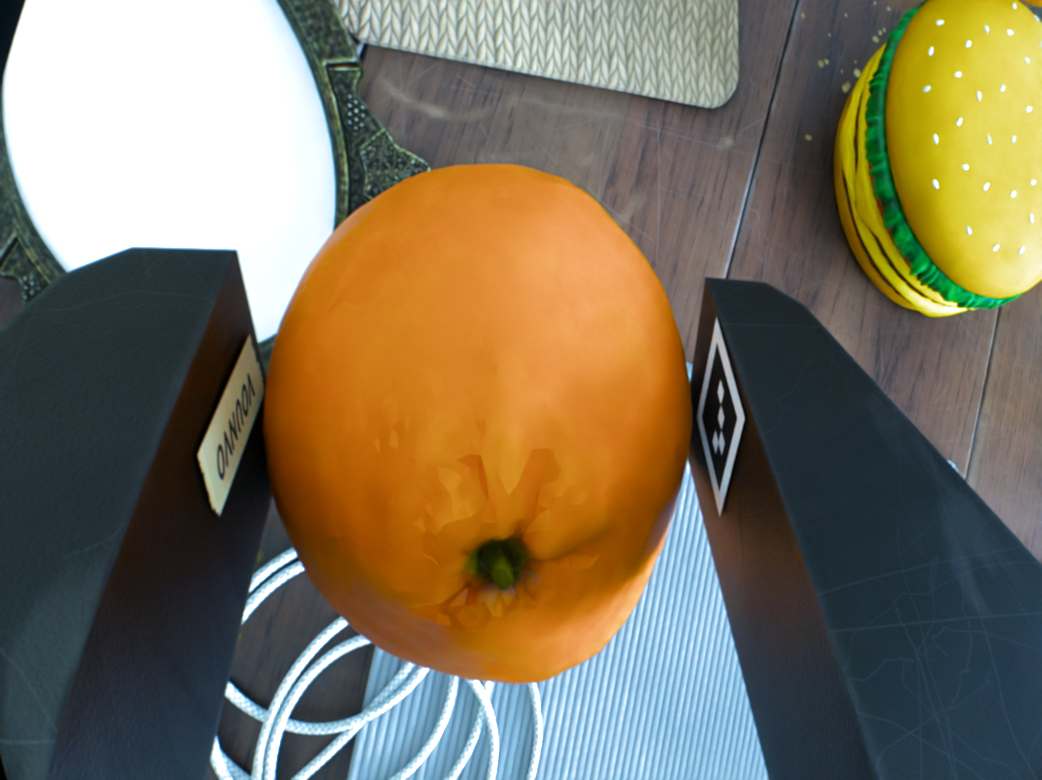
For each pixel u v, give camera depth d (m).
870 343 0.365
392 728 0.260
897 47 0.302
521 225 0.079
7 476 0.051
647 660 0.305
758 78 0.339
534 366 0.074
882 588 0.070
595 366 0.079
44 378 0.058
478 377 0.072
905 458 0.086
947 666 0.066
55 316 0.063
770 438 0.080
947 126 0.291
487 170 0.085
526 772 0.281
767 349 0.092
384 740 0.259
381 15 0.263
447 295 0.073
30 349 0.060
